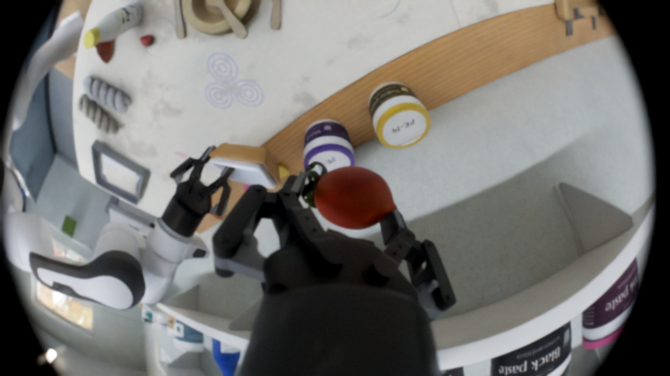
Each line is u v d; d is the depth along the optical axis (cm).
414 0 22.0
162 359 81.3
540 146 23.2
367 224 15.6
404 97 32.0
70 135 92.9
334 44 29.7
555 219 17.9
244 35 22.1
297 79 35.2
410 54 31.1
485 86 35.2
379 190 15.1
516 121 28.0
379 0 22.7
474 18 22.2
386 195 15.4
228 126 42.6
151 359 103.0
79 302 83.2
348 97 39.4
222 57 28.9
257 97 37.4
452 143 36.4
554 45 18.5
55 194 88.9
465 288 24.5
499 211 25.8
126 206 72.5
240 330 31.1
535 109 25.2
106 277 13.5
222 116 40.0
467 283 24.7
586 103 14.5
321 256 8.7
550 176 20.5
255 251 9.2
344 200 15.1
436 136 39.5
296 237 12.2
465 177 32.2
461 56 29.9
